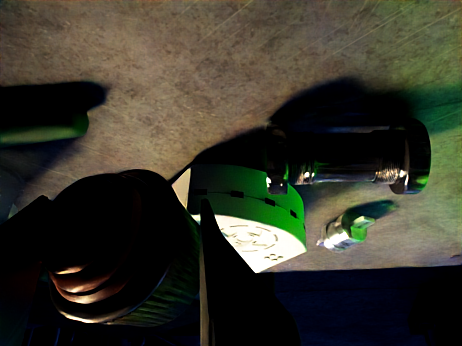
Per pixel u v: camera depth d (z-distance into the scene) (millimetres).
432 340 3809
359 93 247
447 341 3309
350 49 220
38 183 357
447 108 256
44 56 233
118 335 1536
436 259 463
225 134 287
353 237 360
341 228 363
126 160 320
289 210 309
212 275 119
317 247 451
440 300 3198
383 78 236
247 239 314
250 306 107
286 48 221
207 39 218
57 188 363
